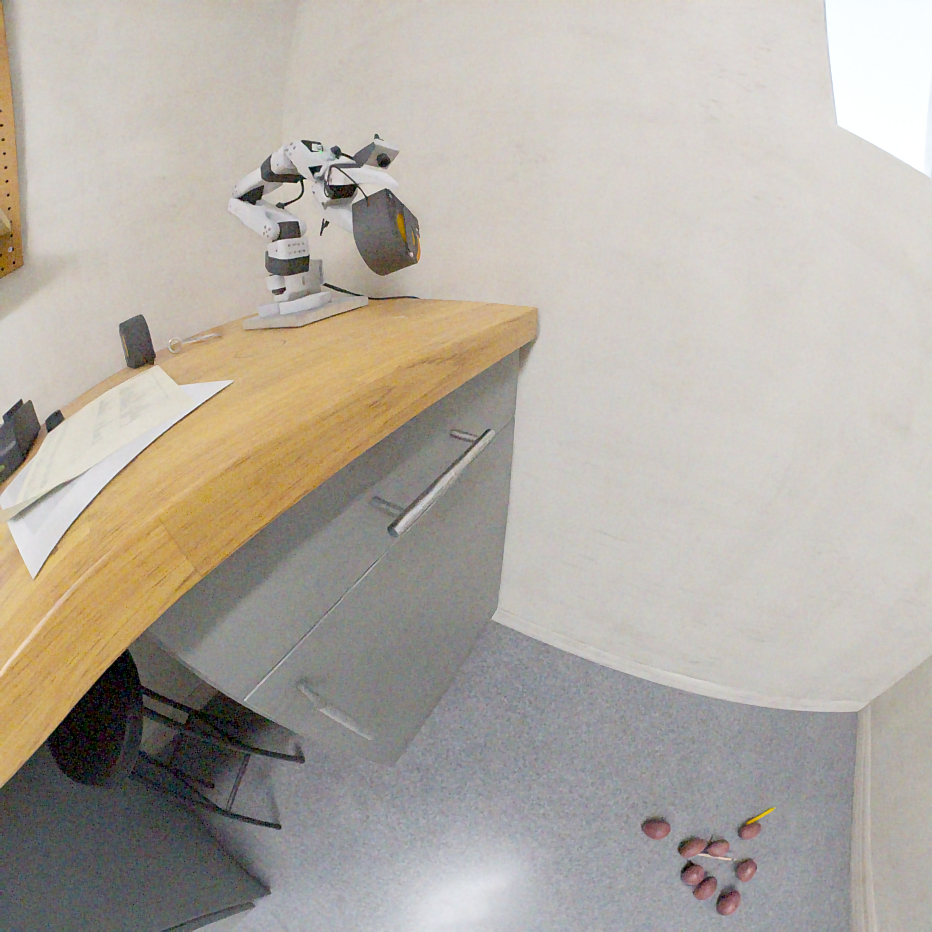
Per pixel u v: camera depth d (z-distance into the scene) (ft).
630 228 1.068
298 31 0.735
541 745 2.095
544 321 1.492
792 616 1.409
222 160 1.219
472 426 1.334
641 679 2.482
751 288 0.917
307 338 1.035
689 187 0.837
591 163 0.979
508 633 3.037
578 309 1.378
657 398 1.392
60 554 0.221
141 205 0.906
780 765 1.168
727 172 0.702
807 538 1.193
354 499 0.825
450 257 1.539
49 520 0.259
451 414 1.155
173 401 0.633
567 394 1.631
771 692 1.763
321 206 0.938
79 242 0.623
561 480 1.924
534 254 1.336
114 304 1.060
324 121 1.306
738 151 0.608
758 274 0.869
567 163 1.025
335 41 0.829
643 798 1.509
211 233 1.462
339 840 1.277
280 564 0.646
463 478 1.398
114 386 0.928
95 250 0.767
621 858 1.039
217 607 0.507
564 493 1.961
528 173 1.126
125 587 0.277
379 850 1.259
